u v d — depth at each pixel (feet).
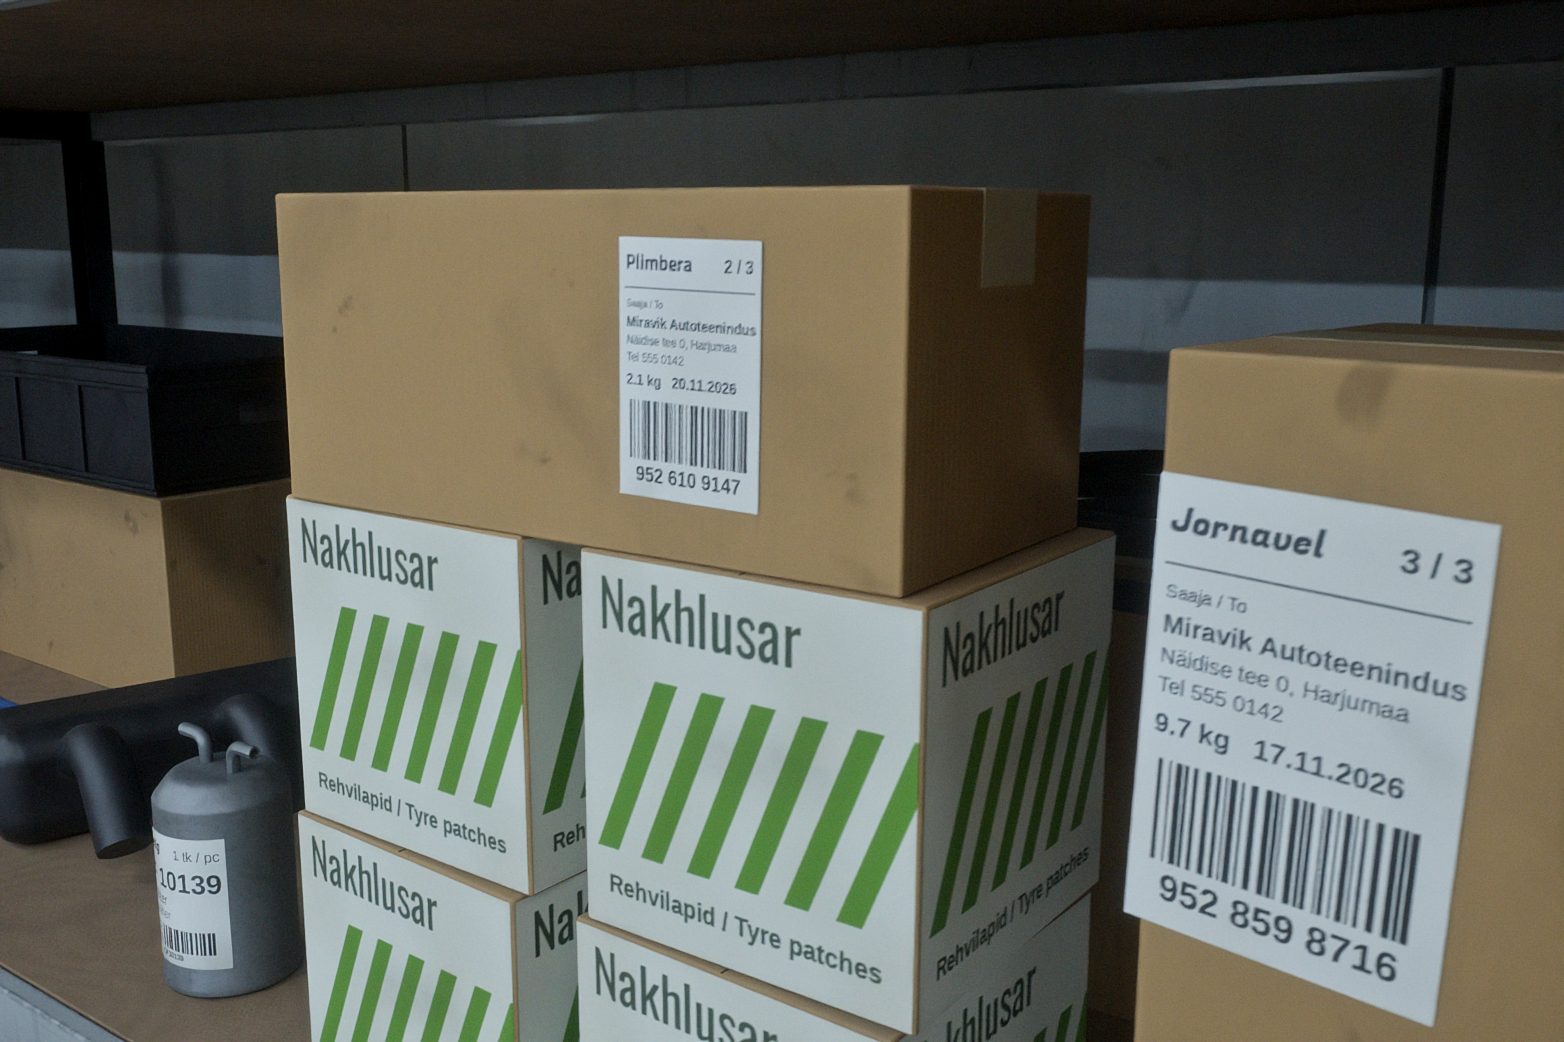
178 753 3.669
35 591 4.933
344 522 2.231
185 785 2.799
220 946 2.821
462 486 2.058
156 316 6.913
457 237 1.991
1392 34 3.200
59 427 4.707
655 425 1.840
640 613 1.896
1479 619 1.336
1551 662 1.303
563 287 1.896
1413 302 3.617
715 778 1.864
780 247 1.698
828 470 1.707
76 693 4.690
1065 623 1.955
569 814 2.147
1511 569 1.314
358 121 5.268
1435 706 1.373
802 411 1.715
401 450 2.119
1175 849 1.575
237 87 5.094
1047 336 1.921
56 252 7.360
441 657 2.142
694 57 4.118
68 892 3.298
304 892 2.437
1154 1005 1.622
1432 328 1.815
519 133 5.336
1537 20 3.033
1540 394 1.279
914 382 1.647
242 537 4.627
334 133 5.951
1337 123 3.660
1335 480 1.409
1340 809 1.447
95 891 3.304
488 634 2.073
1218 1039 1.575
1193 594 1.520
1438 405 1.337
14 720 3.542
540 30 3.559
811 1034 1.812
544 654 2.068
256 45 3.885
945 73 3.855
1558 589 1.291
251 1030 2.738
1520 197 3.444
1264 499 1.455
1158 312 4.007
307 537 2.292
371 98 5.208
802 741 1.774
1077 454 2.045
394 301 2.080
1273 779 1.490
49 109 6.129
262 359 4.648
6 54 4.120
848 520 1.701
